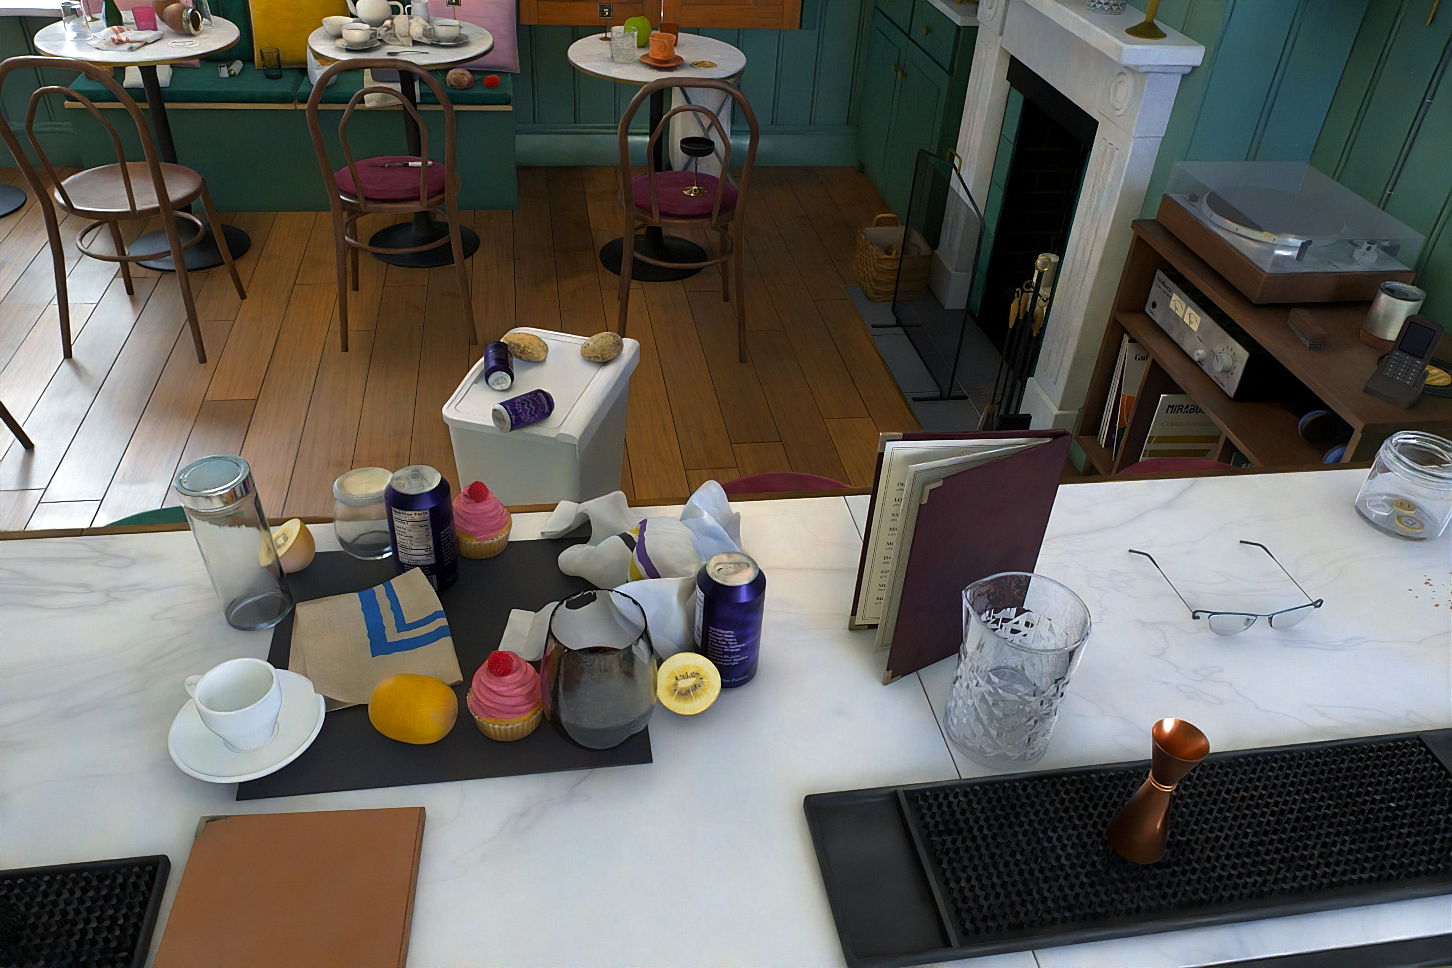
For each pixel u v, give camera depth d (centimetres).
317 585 106.9
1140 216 284.1
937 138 399.8
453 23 369.4
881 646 103.3
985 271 377.9
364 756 90.7
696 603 95.7
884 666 103.0
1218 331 248.6
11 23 423.1
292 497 288.4
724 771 92.0
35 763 88.6
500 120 425.0
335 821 84.6
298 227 421.5
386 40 364.3
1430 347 196.8
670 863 84.6
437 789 88.9
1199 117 260.5
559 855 84.6
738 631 94.8
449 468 302.6
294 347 349.7
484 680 90.9
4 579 105.4
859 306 395.7
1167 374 270.0
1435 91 234.6
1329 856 88.2
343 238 334.8
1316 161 269.9
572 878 83.1
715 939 79.8
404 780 89.0
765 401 340.2
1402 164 243.0
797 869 84.9
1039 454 93.9
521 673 91.2
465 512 108.8
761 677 100.9
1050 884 83.8
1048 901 83.5
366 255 405.7
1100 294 296.9
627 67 359.0
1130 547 119.6
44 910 78.2
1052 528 121.6
